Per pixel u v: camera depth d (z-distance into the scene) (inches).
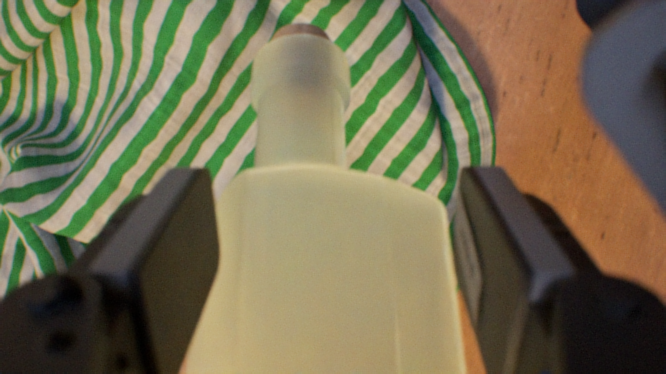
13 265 10.77
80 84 10.12
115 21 8.67
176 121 8.78
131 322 2.46
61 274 2.31
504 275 2.62
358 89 9.90
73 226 9.14
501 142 10.61
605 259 10.00
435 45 10.89
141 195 3.56
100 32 9.04
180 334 3.01
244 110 9.77
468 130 10.49
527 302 2.41
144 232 2.75
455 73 10.64
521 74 10.87
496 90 10.84
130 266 2.45
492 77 10.90
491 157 9.90
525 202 3.01
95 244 2.95
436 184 10.33
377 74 9.57
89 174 8.90
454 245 3.89
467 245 3.39
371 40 9.48
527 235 2.65
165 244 2.79
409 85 9.53
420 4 11.13
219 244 4.01
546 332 2.20
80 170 9.15
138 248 2.60
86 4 8.76
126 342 2.39
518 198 3.06
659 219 10.07
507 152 10.56
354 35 9.58
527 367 2.41
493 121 10.71
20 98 11.33
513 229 2.72
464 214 3.48
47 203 9.19
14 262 10.78
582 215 10.20
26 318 2.01
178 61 8.40
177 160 9.57
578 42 10.93
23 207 9.15
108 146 8.83
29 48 9.20
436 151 10.03
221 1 8.25
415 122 9.80
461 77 10.57
